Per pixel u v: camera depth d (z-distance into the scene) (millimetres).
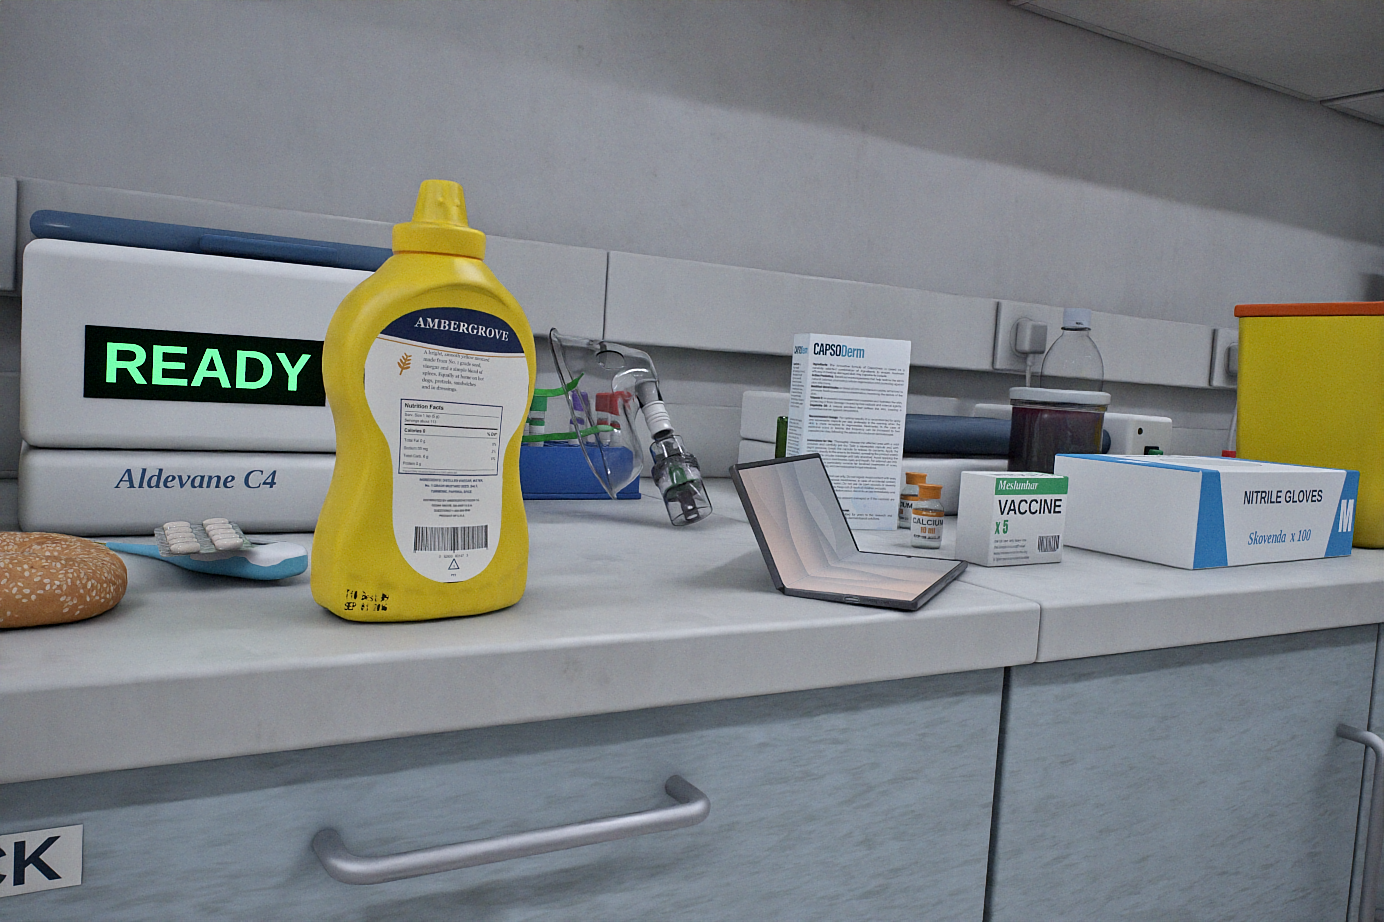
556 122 1089
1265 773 769
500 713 444
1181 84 1568
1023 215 1432
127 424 616
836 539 693
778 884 553
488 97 1052
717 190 1191
